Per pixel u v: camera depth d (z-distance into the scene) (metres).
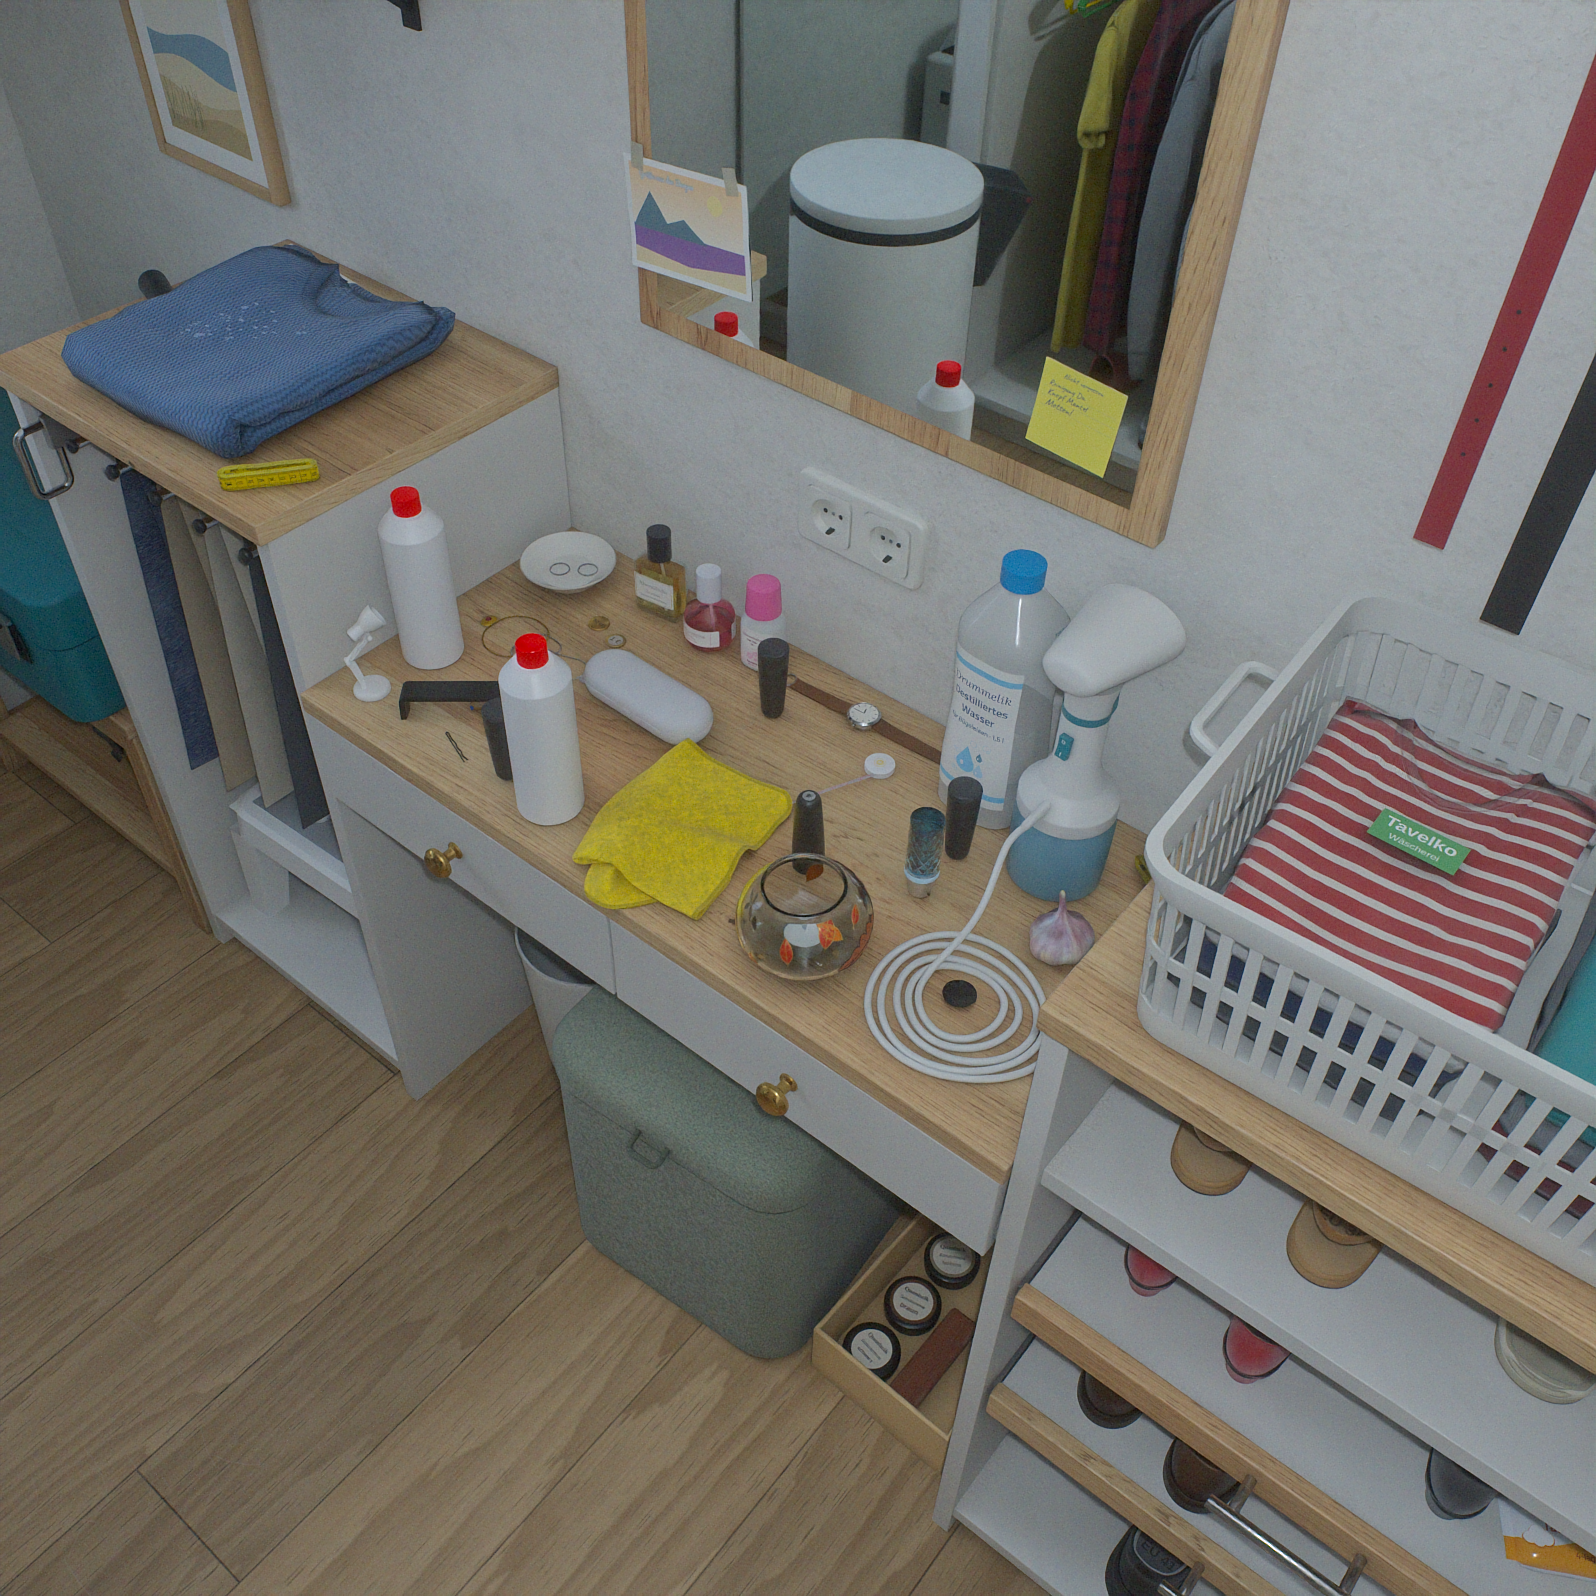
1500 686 1.149
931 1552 1.720
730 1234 1.683
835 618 1.597
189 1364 1.850
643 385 1.590
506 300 1.658
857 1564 1.708
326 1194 2.018
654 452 1.639
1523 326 0.949
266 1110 2.107
